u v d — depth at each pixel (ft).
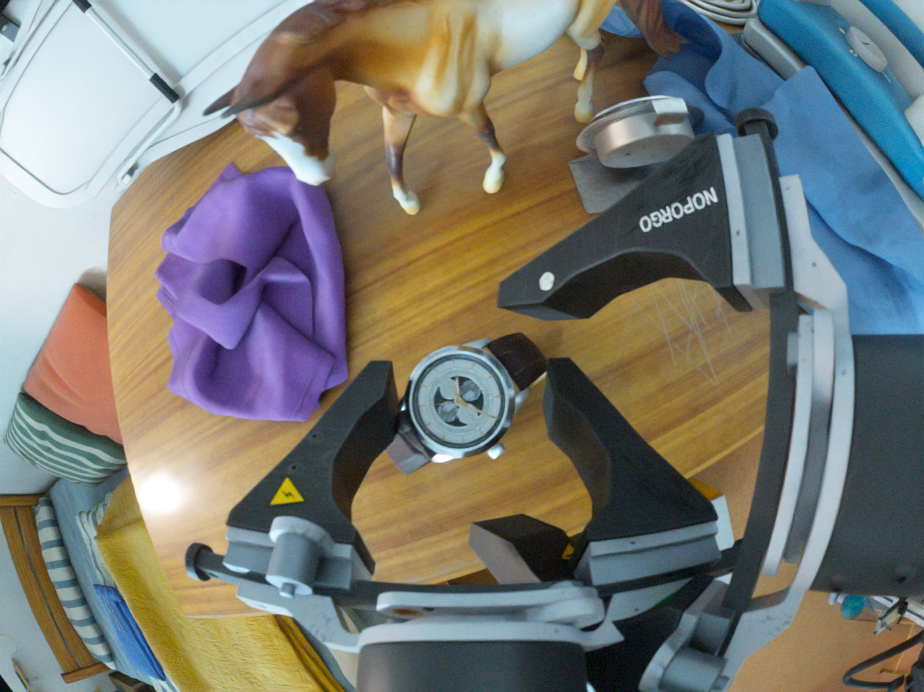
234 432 0.740
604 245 0.336
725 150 0.246
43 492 3.145
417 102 0.410
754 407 0.560
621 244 0.322
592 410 0.431
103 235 1.133
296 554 0.262
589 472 0.426
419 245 0.713
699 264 0.262
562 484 0.609
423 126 0.752
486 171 0.711
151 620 1.538
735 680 2.420
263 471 0.714
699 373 0.589
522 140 0.707
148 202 0.942
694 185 0.267
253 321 0.738
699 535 0.294
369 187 0.755
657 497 0.332
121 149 0.706
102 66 0.464
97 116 0.574
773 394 0.225
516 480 0.624
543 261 0.393
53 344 1.205
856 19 0.352
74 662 1.760
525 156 0.701
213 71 0.694
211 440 0.751
